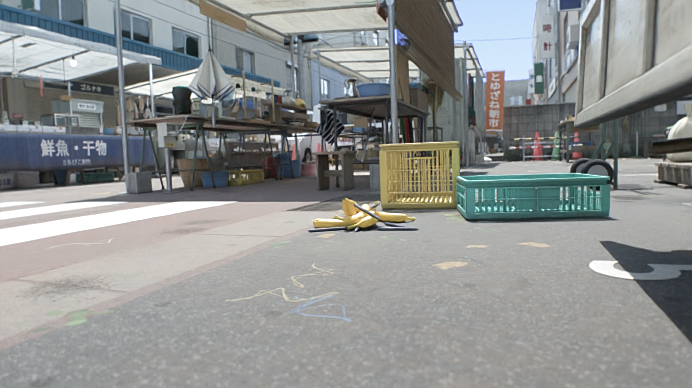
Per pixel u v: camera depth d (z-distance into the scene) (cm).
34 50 691.8
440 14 528.7
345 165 348.4
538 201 166.2
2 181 627.4
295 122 605.2
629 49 74.7
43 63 773.3
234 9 602.8
